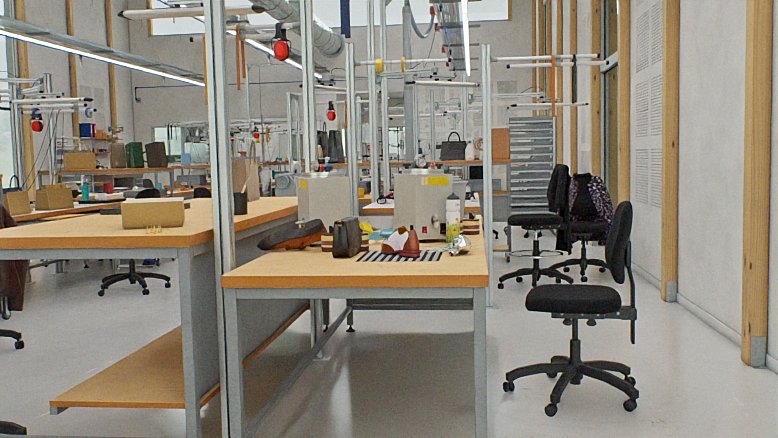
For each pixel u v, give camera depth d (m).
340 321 4.446
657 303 5.541
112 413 3.390
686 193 5.304
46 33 11.140
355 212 5.572
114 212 3.567
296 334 4.833
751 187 3.816
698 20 4.965
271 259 2.871
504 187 18.520
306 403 3.464
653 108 6.238
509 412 3.278
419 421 3.194
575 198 6.957
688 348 4.265
